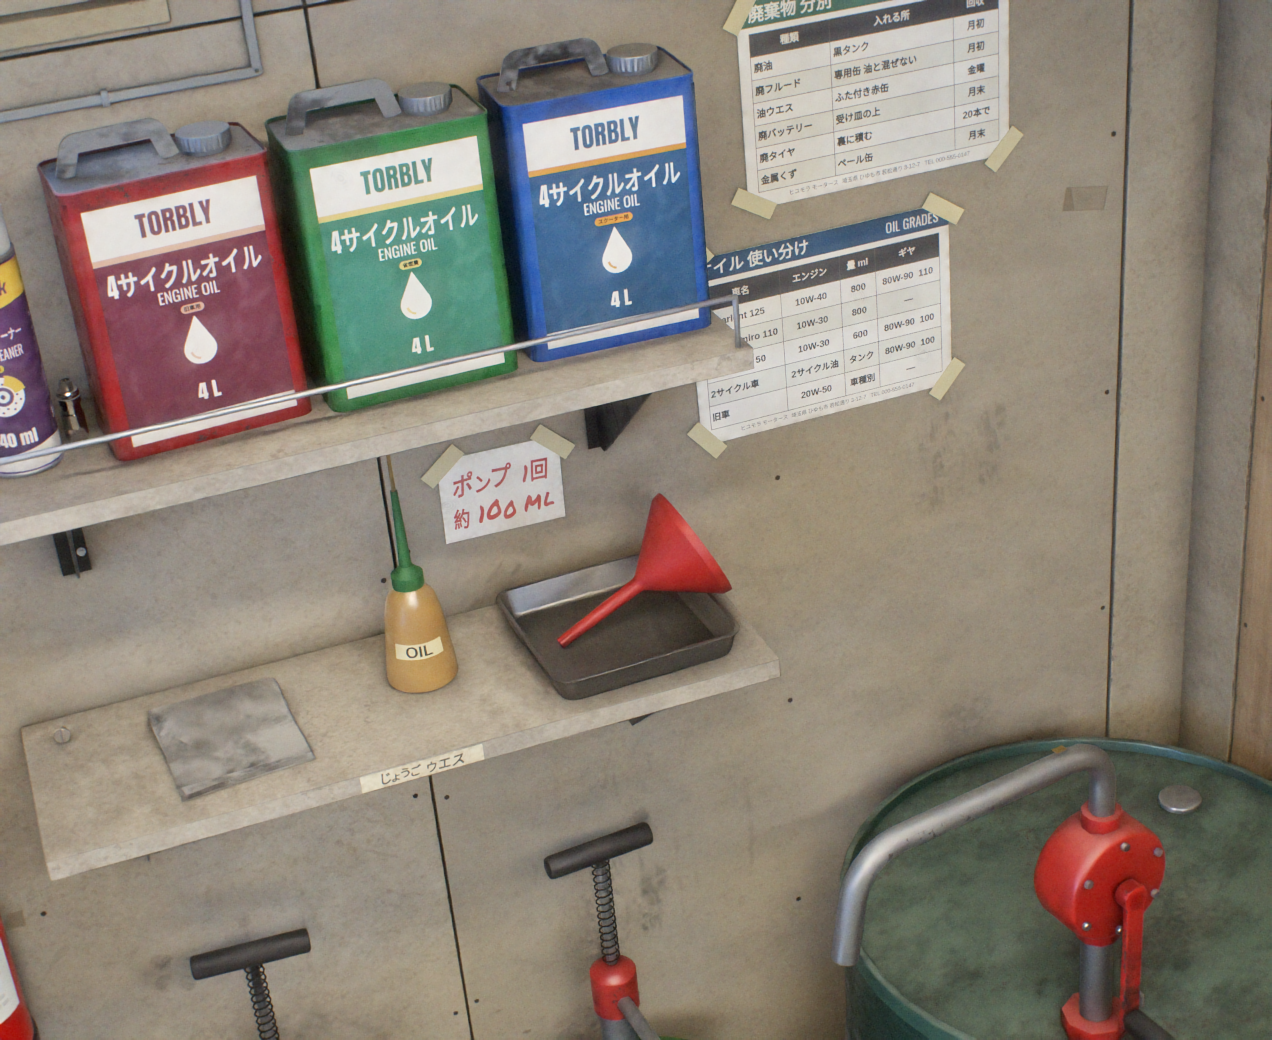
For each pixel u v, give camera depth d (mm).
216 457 1788
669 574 2057
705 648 2031
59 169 1718
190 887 2204
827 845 2502
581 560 2199
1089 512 2419
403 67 1896
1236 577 2410
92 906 2171
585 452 2143
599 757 2322
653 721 2326
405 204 1784
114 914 2185
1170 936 2201
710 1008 2552
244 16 1818
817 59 2038
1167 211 2267
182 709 2004
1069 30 2127
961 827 2393
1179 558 2497
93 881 2158
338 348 1819
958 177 2157
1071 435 2360
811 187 2098
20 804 2089
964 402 2286
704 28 1984
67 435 1832
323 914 2282
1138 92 2186
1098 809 1944
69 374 1911
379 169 1761
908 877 2322
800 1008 2607
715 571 2040
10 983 2041
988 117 2136
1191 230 2290
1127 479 2414
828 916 2554
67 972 2196
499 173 1862
